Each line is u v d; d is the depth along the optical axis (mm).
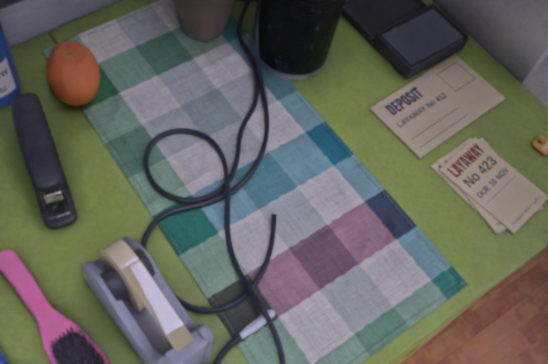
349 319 479
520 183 546
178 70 591
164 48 604
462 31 614
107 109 565
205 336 407
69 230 505
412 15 622
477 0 610
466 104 587
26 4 571
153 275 440
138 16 622
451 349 1526
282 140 558
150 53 600
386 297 490
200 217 516
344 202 529
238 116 568
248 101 577
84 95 539
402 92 590
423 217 528
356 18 634
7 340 459
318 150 555
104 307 469
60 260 492
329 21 536
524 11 571
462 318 1567
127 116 562
